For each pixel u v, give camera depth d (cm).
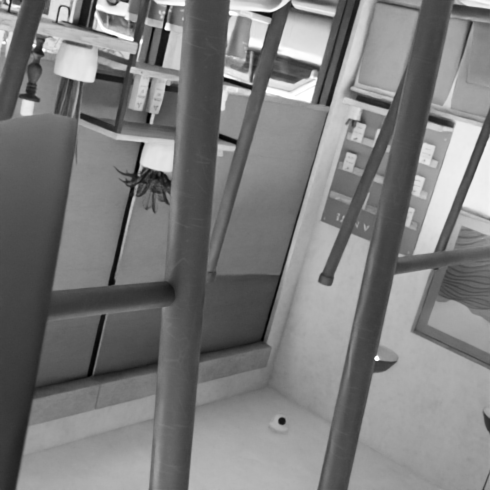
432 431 439.1
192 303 34.4
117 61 289.6
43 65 297.8
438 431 436.9
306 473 415.4
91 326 369.9
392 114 112.7
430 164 430.3
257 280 460.1
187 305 34.4
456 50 411.9
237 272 442.2
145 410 422.3
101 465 373.0
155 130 327.4
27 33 68.1
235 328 461.4
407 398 448.0
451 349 426.8
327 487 50.1
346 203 464.8
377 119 450.9
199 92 32.2
